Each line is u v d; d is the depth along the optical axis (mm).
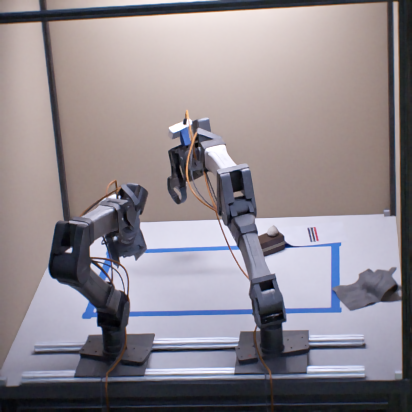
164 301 3508
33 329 3433
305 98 3782
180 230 3911
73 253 2934
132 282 3628
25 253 3532
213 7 2774
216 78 3793
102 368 3163
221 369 3120
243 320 3372
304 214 3917
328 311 3374
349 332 3266
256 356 3127
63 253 2962
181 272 3656
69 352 3304
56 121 3882
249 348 3164
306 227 3846
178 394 3132
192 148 3465
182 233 3891
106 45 3796
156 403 3173
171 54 3782
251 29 3726
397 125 3519
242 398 3126
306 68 3749
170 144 3886
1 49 3341
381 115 3773
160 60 3793
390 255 3632
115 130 3891
